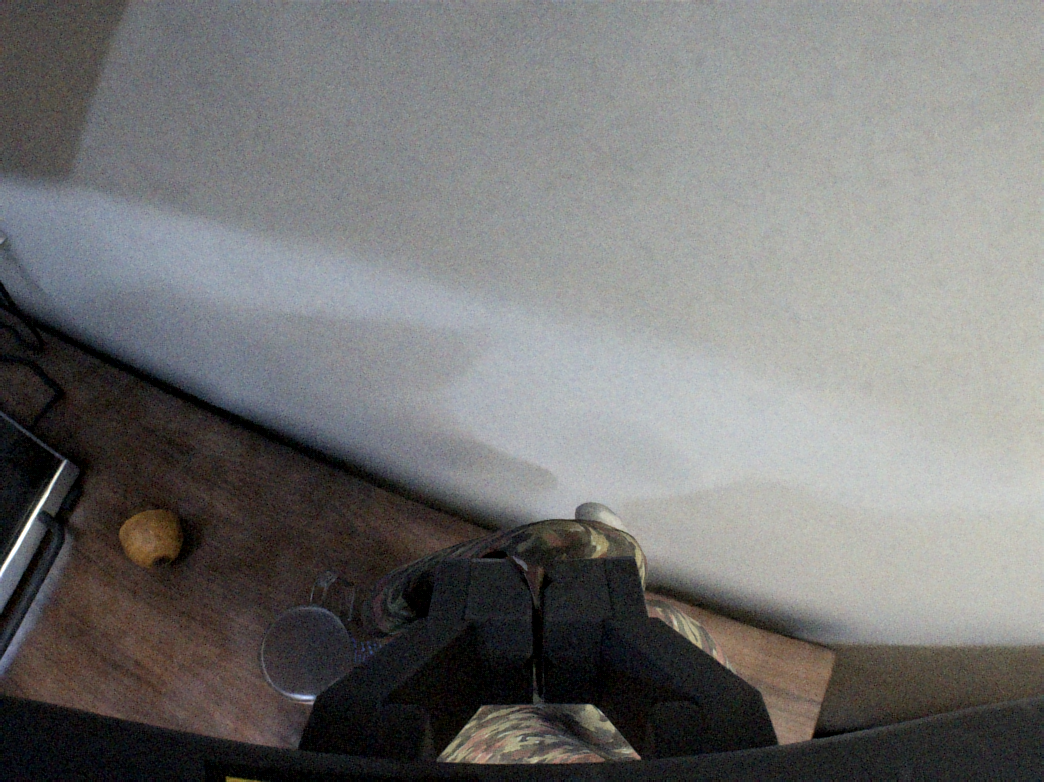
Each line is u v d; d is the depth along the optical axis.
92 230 0.359
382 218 0.232
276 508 0.504
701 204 0.167
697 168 0.157
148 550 0.445
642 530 0.401
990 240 0.129
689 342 0.221
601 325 0.235
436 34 0.152
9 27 0.207
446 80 0.165
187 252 0.327
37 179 0.328
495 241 0.218
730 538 0.355
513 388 0.307
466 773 0.051
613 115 0.154
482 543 0.132
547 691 0.089
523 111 0.165
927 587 0.305
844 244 0.155
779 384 0.219
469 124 0.176
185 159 0.247
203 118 0.218
